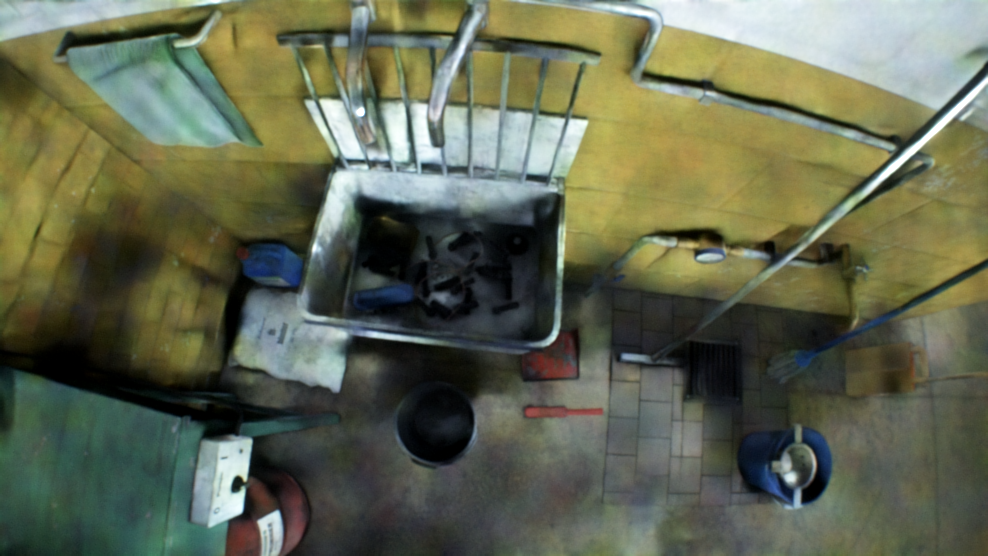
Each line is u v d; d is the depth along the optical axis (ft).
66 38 1.614
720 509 4.524
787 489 4.198
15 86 1.881
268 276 4.731
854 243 3.092
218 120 2.086
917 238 2.756
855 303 2.798
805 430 4.065
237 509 2.263
